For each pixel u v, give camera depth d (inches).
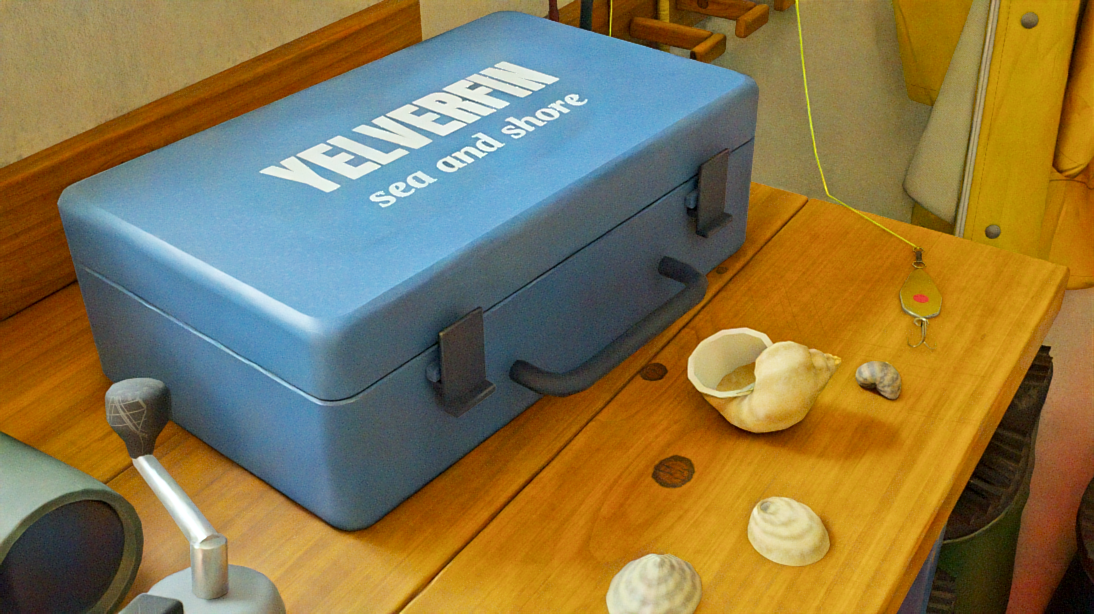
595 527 18.67
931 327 23.21
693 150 22.37
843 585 17.60
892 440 20.36
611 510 18.99
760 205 27.44
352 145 21.22
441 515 18.93
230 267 17.78
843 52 46.13
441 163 20.58
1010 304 23.86
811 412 21.03
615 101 22.76
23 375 22.18
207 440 20.10
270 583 15.88
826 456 20.03
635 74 23.87
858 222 26.72
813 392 19.77
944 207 38.86
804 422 20.80
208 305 17.91
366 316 16.78
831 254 25.57
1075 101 37.32
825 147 48.51
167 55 26.09
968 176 37.71
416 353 17.88
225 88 26.76
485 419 19.99
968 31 36.68
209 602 15.27
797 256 25.51
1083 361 46.62
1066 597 46.82
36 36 23.25
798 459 19.98
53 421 21.03
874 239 26.08
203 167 20.58
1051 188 42.03
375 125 21.96
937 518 19.18
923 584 29.75
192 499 19.30
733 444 20.32
